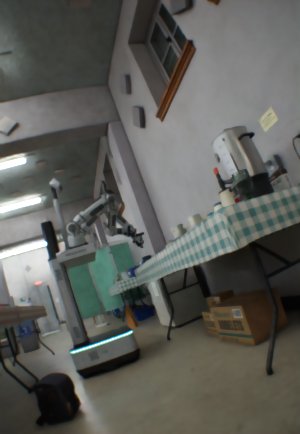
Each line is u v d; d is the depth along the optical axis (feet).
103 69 13.862
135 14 9.333
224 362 4.511
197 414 3.012
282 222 3.430
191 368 4.824
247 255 7.308
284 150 5.136
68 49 11.636
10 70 11.366
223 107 6.513
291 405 2.381
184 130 8.656
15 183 22.186
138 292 17.937
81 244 7.158
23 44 10.265
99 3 9.669
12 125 12.660
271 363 3.370
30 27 9.552
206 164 8.039
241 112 5.970
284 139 5.046
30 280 43.662
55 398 3.888
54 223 29.804
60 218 7.924
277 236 6.012
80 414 4.038
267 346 4.423
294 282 5.793
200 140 7.962
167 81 10.386
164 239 13.152
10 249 39.125
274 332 3.515
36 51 10.973
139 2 8.789
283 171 4.547
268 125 5.325
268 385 3.054
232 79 5.860
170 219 11.811
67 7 9.310
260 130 5.596
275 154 5.402
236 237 3.187
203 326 8.067
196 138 8.134
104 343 6.559
